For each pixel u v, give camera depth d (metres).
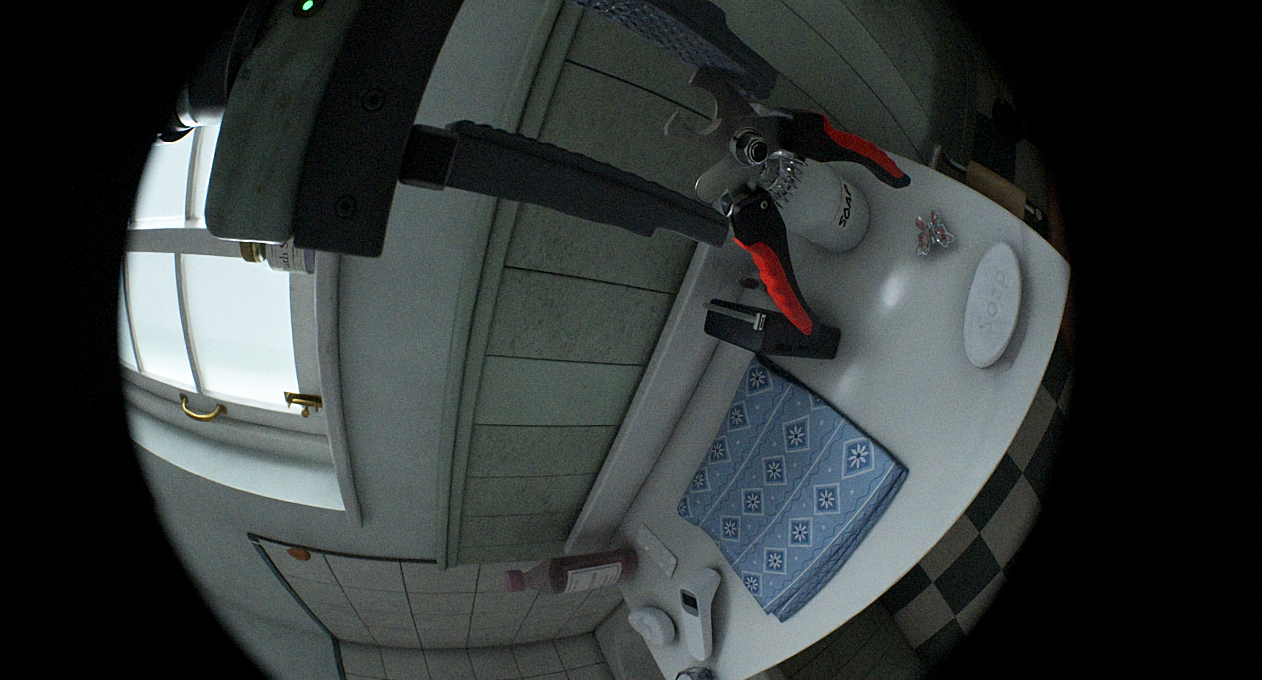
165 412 0.304
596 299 0.406
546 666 0.924
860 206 0.275
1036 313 0.124
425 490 0.478
